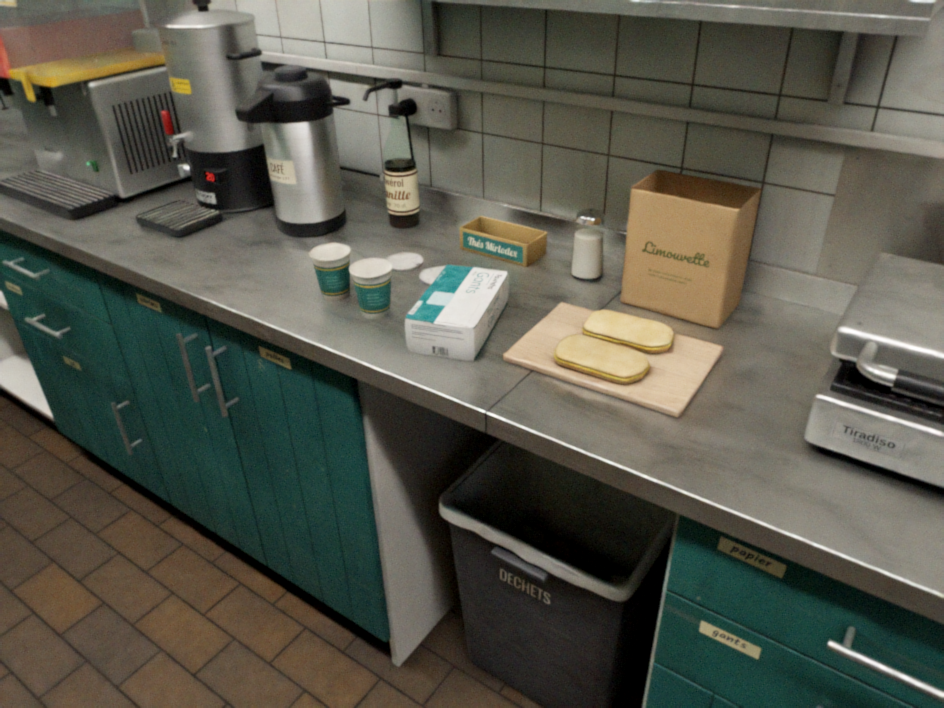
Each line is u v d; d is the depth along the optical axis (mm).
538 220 1593
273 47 1828
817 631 934
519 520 1791
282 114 1501
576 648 1443
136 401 1875
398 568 1593
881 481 941
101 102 1721
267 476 1634
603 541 1716
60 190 1941
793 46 1162
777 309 1328
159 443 1911
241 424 1594
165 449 1905
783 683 1009
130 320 1681
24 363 2684
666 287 1290
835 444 962
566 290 1406
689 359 1168
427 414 1505
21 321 2101
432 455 1571
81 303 1798
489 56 1488
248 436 1600
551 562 1331
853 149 1178
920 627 844
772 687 1025
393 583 1594
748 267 1366
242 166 1727
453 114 1585
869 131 1154
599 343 1171
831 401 940
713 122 1273
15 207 1851
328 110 1549
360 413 1333
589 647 1414
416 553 1640
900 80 1100
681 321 1298
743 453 994
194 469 1854
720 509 911
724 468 969
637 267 1306
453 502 1503
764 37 1181
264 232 1678
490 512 1651
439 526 1693
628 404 1093
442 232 1657
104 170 1820
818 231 1269
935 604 797
